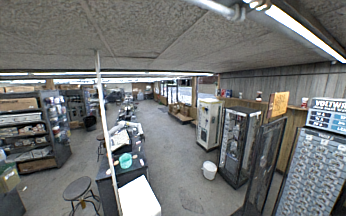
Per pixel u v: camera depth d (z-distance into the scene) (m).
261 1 0.297
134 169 1.348
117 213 1.353
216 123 2.906
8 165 1.258
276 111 0.911
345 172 0.778
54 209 1.531
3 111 1.854
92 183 2.026
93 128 4.539
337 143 0.813
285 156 2.023
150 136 4.042
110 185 1.254
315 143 0.935
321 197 0.897
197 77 4.933
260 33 0.681
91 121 4.422
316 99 0.926
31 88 2.002
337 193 0.813
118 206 1.291
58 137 2.353
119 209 1.304
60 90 4.206
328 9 0.415
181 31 0.674
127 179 1.333
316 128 0.975
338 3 0.377
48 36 0.630
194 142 3.543
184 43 0.890
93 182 2.049
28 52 0.893
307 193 0.986
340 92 1.365
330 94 1.452
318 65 1.541
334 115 0.831
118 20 0.525
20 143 2.040
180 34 0.719
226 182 2.004
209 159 2.692
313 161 0.946
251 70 2.566
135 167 1.382
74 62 1.415
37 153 2.181
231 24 0.581
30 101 2.011
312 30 0.513
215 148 3.060
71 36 0.657
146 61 1.598
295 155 1.078
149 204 1.013
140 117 6.397
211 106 2.720
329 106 0.855
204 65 2.052
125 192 1.137
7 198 1.270
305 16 0.421
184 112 5.720
